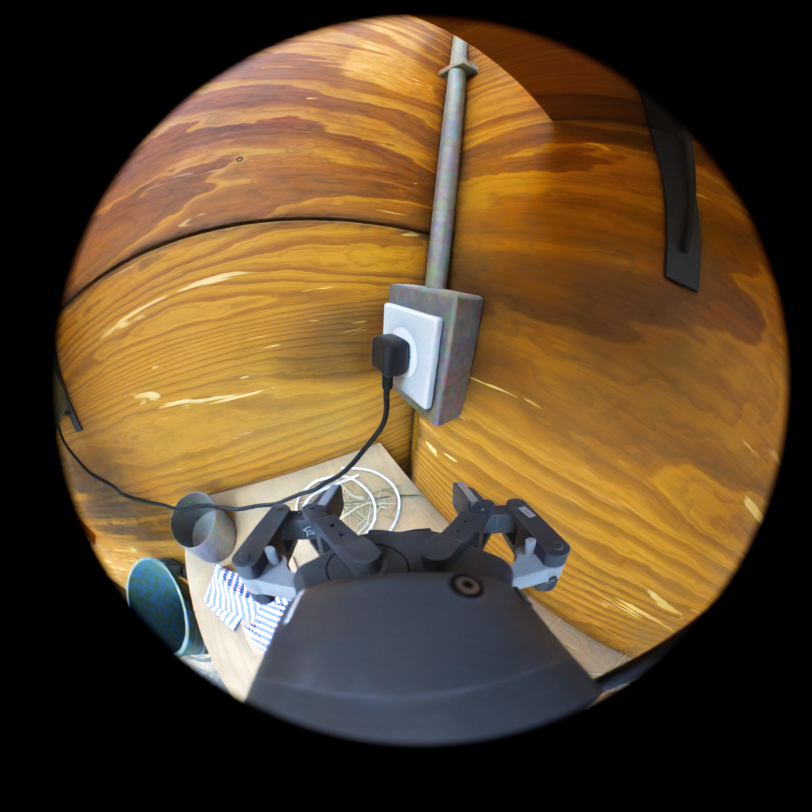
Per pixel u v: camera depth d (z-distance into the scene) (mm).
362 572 51
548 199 92
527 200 104
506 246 133
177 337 138
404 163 206
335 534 69
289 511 88
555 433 137
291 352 257
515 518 90
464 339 169
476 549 68
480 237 148
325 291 250
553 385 133
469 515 89
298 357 266
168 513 150
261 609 97
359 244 245
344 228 221
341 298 269
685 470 50
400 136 172
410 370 195
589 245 85
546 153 72
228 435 230
